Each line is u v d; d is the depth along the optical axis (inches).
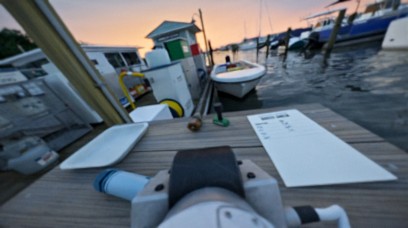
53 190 9.05
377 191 5.31
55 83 75.95
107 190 7.07
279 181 6.47
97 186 7.43
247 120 12.15
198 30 251.86
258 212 2.62
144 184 6.56
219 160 3.04
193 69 102.71
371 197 5.17
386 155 6.56
